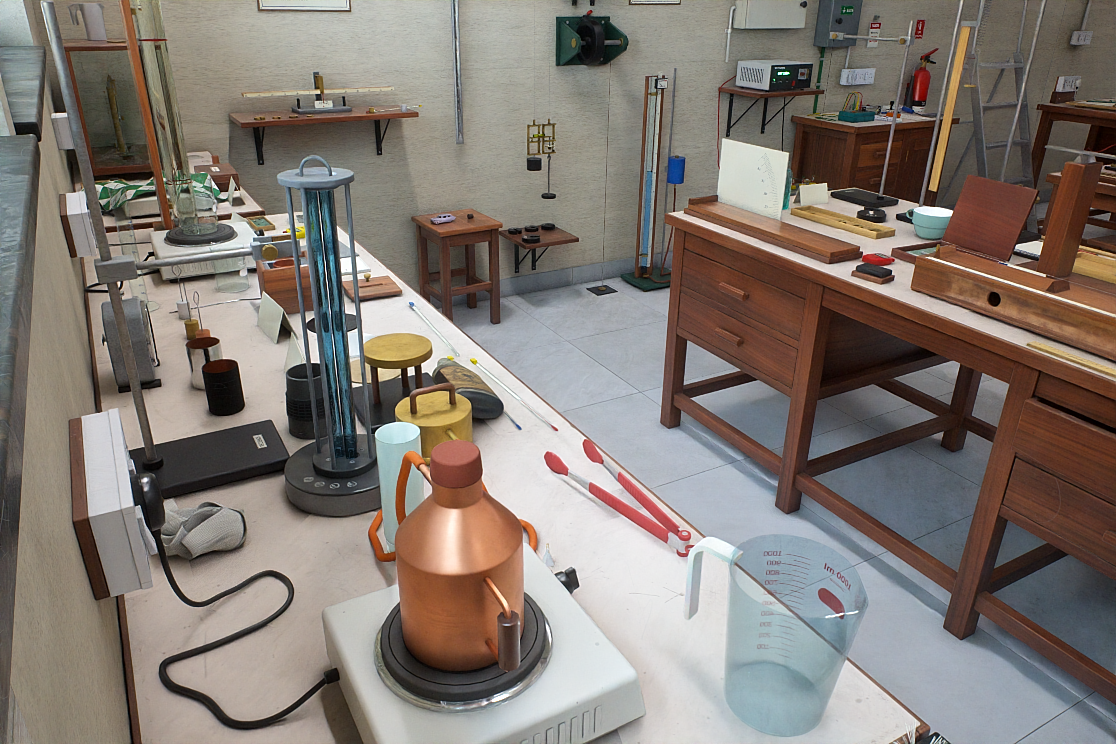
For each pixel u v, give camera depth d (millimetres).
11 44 2134
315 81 3399
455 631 675
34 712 374
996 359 1825
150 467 1101
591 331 3887
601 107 4176
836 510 2365
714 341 2689
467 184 3971
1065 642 2057
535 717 676
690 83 4388
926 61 5075
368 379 1408
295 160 3534
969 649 2030
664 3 4124
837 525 2496
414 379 1385
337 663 759
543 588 819
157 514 753
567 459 1182
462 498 661
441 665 693
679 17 4203
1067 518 1749
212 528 962
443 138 3824
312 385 1061
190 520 980
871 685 803
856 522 2306
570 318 4037
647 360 3591
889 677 1944
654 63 4232
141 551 711
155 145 2062
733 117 4616
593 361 3574
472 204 4024
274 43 3323
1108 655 2018
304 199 919
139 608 889
